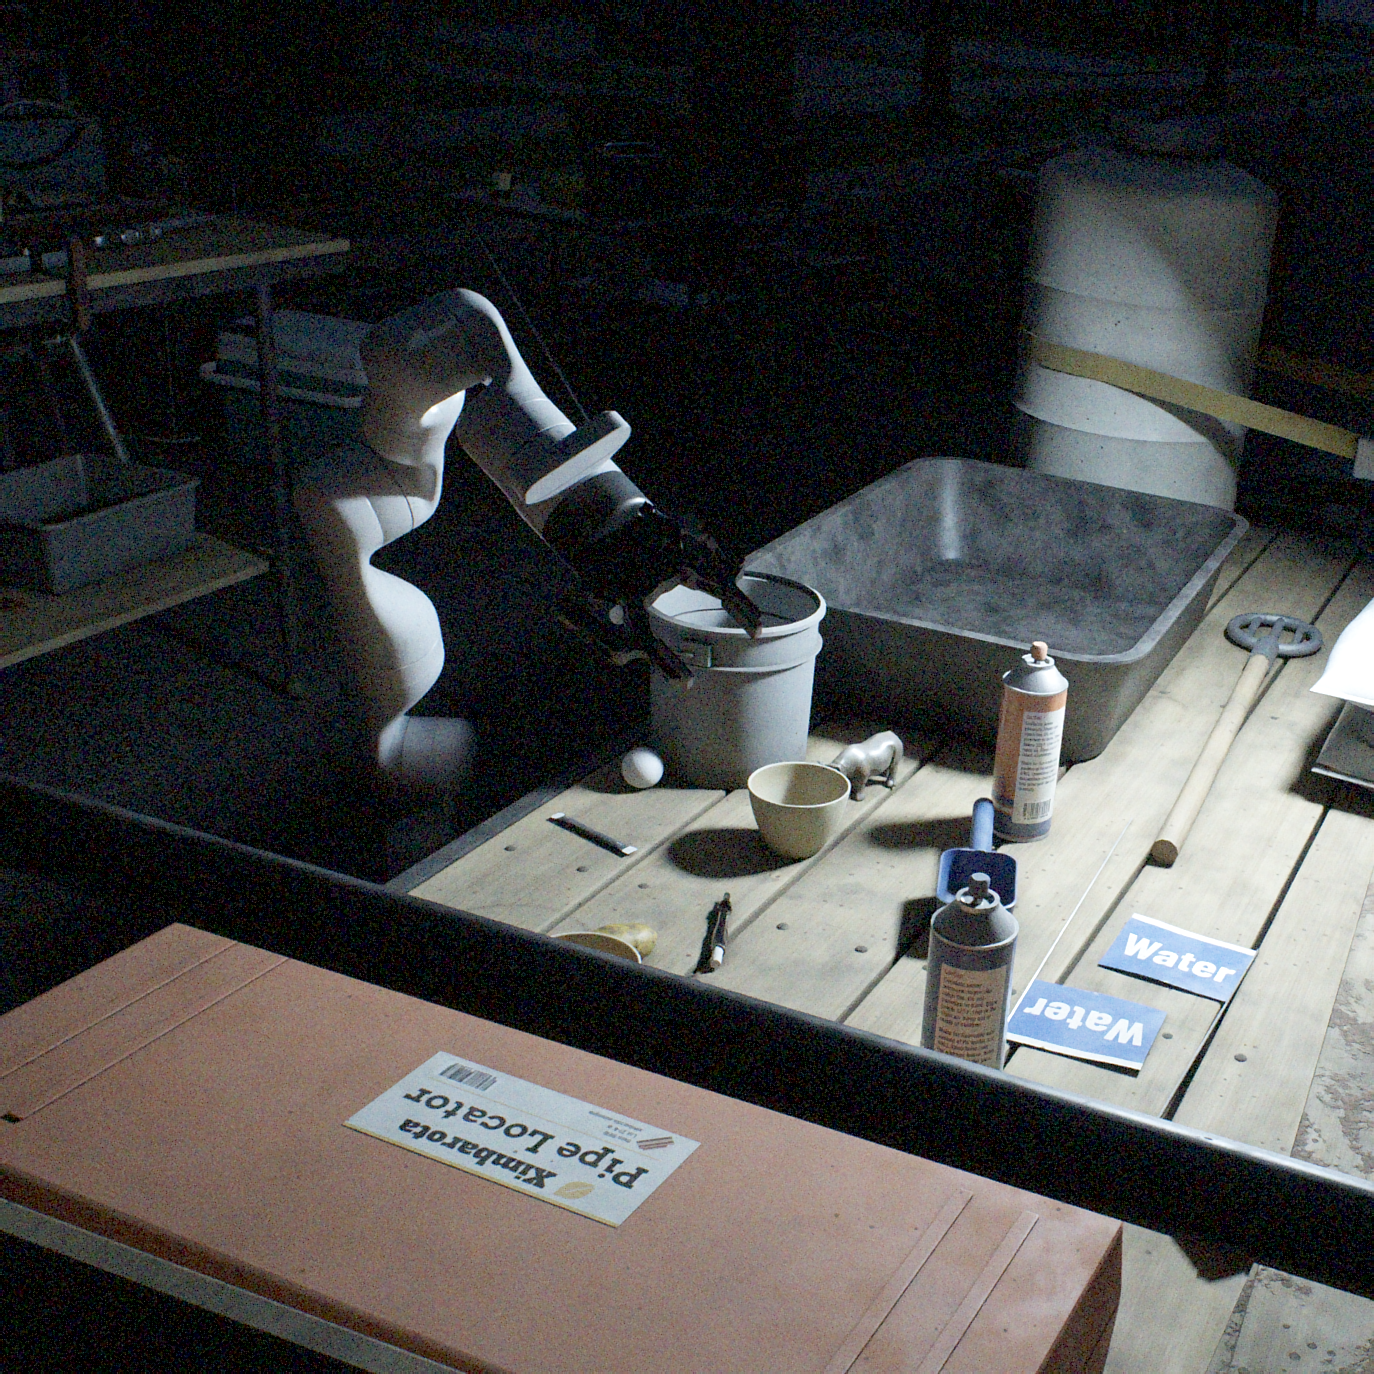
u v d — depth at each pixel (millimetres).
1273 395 6841
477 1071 1158
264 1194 1029
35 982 2435
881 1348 973
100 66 8571
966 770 1984
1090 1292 1048
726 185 5205
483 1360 932
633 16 5929
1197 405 2592
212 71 7581
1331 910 1780
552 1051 1188
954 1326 992
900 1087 569
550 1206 1047
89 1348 757
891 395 6126
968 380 6474
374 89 12532
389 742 1826
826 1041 583
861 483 5103
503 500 4587
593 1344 951
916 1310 1003
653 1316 975
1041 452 2721
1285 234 7403
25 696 3234
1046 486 2588
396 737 1857
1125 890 1789
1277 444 6118
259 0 7716
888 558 2467
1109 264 2574
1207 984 1614
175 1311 730
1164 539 2554
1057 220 2609
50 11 6803
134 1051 1135
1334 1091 1287
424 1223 1022
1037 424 2718
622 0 5924
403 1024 1197
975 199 6836
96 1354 757
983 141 14106
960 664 1990
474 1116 1115
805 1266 1026
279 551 3233
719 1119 1142
